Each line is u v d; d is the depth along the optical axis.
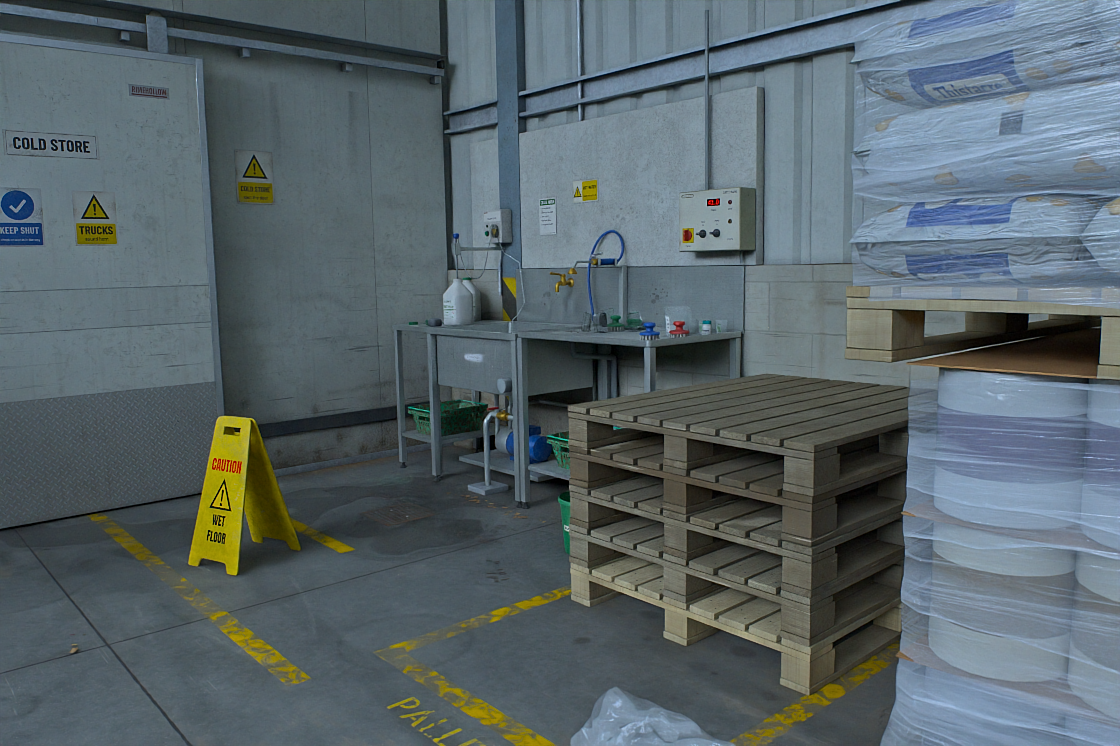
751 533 2.499
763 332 3.931
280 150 4.961
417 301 5.657
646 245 4.419
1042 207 1.417
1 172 3.967
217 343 4.708
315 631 2.900
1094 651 1.452
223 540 3.499
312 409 5.228
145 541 3.903
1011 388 1.502
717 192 3.901
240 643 2.810
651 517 2.796
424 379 5.743
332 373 5.296
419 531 3.998
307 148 5.068
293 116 4.995
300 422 5.163
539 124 5.051
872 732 2.204
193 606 3.130
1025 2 1.402
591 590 3.074
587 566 3.055
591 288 4.740
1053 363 1.564
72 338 4.228
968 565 1.586
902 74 1.567
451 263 5.897
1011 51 1.417
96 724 2.302
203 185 4.587
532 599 3.154
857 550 2.685
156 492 4.554
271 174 4.933
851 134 3.595
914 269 1.597
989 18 1.440
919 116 1.538
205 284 4.640
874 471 2.545
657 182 4.321
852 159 3.608
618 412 2.890
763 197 3.924
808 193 3.785
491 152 5.310
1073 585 1.560
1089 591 1.461
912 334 1.661
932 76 1.530
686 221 4.053
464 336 4.572
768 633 2.489
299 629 2.918
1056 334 2.161
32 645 2.803
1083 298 1.352
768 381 3.573
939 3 3.238
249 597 3.212
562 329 4.431
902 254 1.599
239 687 2.509
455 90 5.633
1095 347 1.830
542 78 5.018
